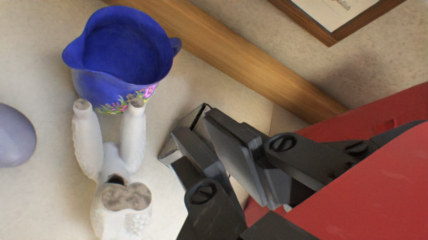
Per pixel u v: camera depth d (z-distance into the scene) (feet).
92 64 1.288
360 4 1.235
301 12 1.314
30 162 1.092
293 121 1.938
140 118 1.045
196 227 0.251
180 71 1.575
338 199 0.194
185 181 0.342
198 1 1.443
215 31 1.477
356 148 0.281
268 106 1.855
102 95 1.034
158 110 1.438
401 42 1.383
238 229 0.233
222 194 0.274
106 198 0.772
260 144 0.323
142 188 0.820
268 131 1.791
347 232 0.167
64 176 1.140
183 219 1.344
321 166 0.261
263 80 1.708
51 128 1.164
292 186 0.313
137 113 1.018
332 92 1.822
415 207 0.164
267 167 0.313
